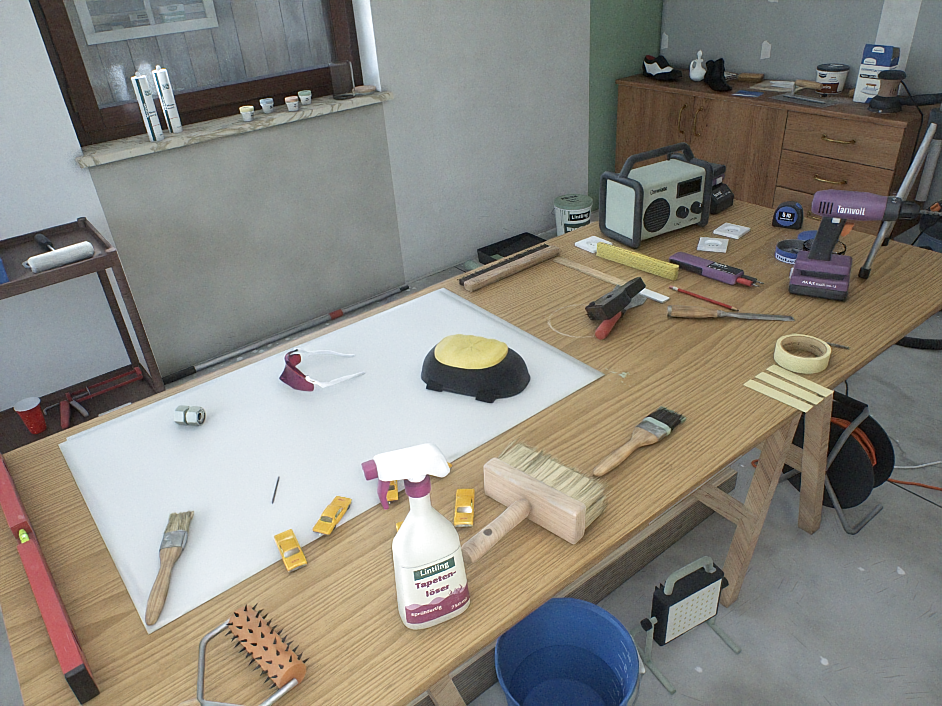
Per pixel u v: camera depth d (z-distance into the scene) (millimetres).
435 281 3501
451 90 3226
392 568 979
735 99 3262
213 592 963
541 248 1840
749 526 1687
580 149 3885
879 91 2868
